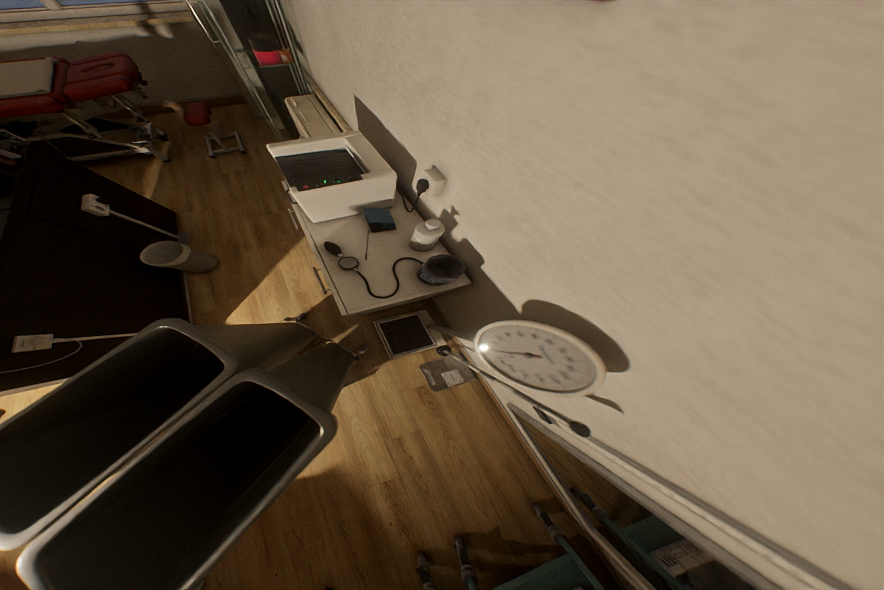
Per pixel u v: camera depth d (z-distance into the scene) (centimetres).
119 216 119.2
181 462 54.7
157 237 138.1
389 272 69.3
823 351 18.2
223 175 186.8
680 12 16.7
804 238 16.6
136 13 168.1
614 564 77.5
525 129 31.6
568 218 32.2
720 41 15.8
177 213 167.3
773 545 28.2
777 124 15.4
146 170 188.3
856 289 15.8
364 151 66.7
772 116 15.5
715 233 20.4
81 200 105.6
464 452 103.9
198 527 44.7
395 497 96.5
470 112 38.9
